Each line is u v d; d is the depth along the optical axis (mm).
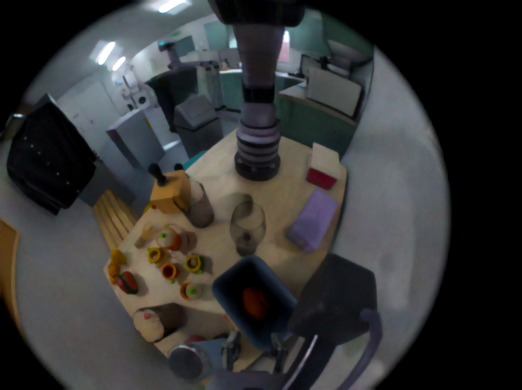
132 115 1211
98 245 793
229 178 582
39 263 199
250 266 341
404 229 87
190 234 495
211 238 476
